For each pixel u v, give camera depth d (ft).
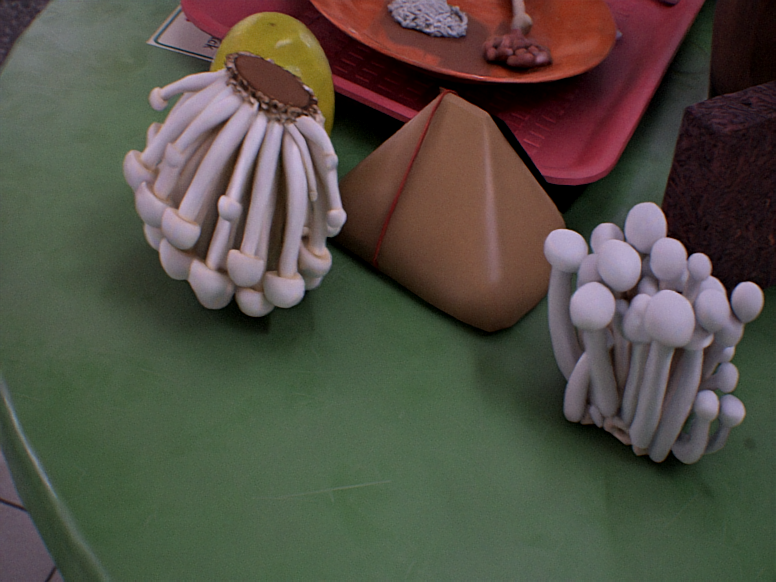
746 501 1.384
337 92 1.894
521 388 1.479
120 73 1.966
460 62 2.142
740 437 1.478
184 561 1.165
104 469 1.244
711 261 1.603
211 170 1.376
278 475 1.282
